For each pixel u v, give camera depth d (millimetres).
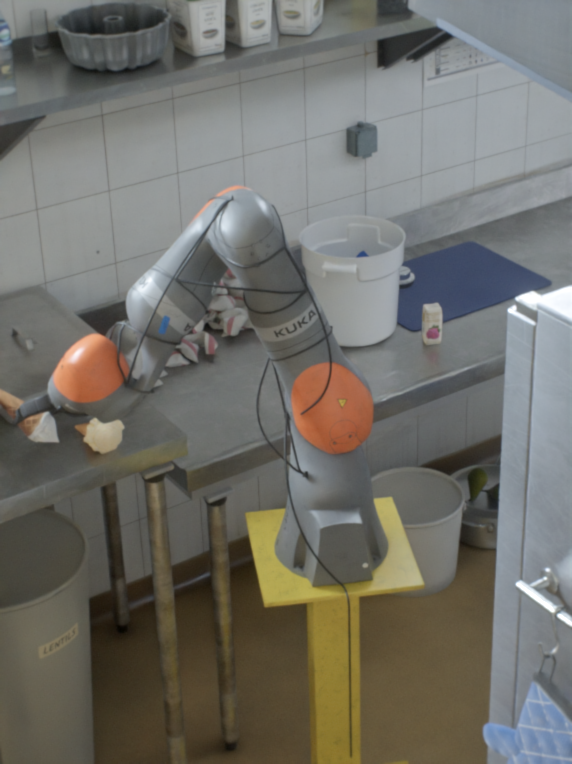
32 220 3770
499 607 2527
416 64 4266
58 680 3536
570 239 4485
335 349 2949
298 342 2913
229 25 3590
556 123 4668
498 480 4790
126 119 3808
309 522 3115
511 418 2345
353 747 3457
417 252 4430
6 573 3476
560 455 2262
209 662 4239
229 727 3881
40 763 3627
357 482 3105
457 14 2296
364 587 3117
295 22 3639
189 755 3918
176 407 3678
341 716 3407
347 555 3092
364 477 3125
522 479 2367
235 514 4550
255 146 4064
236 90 3960
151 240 3993
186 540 4480
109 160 3827
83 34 3373
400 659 4231
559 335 2182
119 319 3985
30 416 3015
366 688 4128
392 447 4821
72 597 3472
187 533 4471
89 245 3892
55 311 3690
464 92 4407
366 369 3822
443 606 4434
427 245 4472
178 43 3569
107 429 3195
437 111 4377
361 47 4134
